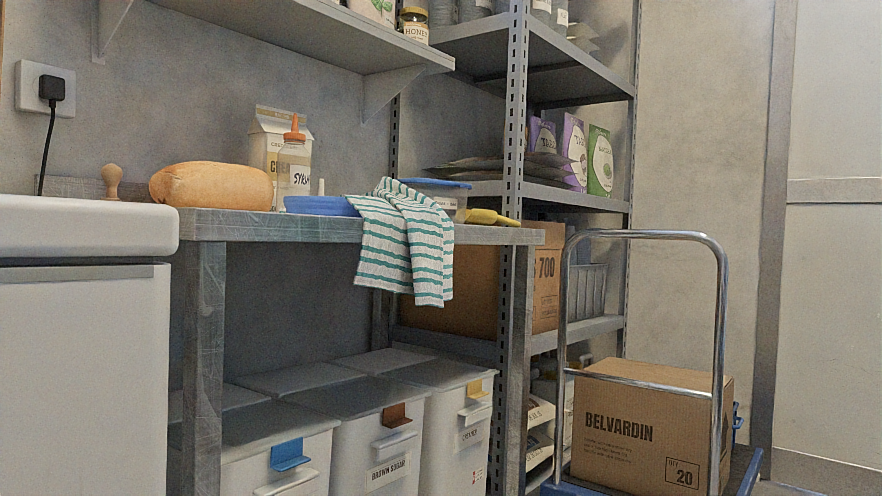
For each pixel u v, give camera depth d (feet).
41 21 3.290
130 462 1.907
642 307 7.426
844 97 5.983
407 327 5.638
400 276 3.155
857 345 5.921
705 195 6.951
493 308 5.056
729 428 5.000
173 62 3.915
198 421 2.287
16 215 1.609
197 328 2.273
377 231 2.953
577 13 7.972
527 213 7.932
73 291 1.745
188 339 2.316
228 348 4.360
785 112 6.290
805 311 6.202
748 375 6.668
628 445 4.795
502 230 3.990
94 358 1.802
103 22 3.437
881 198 5.777
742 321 6.705
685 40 7.089
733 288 6.763
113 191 3.070
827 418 6.082
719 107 6.852
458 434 4.100
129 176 3.720
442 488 4.002
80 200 1.760
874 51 5.828
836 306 6.031
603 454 4.922
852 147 5.943
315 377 4.060
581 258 6.906
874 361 5.835
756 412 6.473
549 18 5.382
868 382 5.866
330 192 5.101
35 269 1.660
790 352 6.290
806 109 6.192
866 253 5.873
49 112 3.252
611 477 4.882
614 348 7.658
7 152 3.192
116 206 1.829
